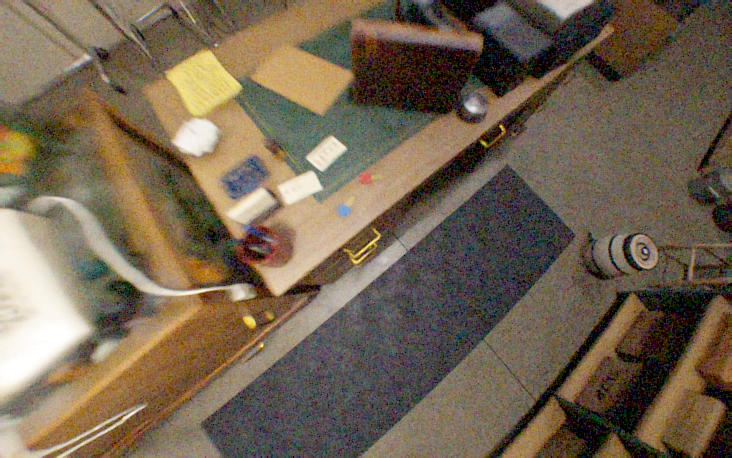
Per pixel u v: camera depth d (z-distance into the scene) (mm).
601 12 601
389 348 1152
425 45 431
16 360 233
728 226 1331
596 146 1495
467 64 456
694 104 1666
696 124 1609
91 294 1165
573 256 1297
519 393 1114
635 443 643
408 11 686
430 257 1270
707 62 1821
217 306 339
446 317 1195
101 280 1186
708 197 1364
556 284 1255
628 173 1453
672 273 1288
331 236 514
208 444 1017
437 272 1251
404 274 1244
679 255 1319
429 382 1117
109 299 1163
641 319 1077
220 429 1034
